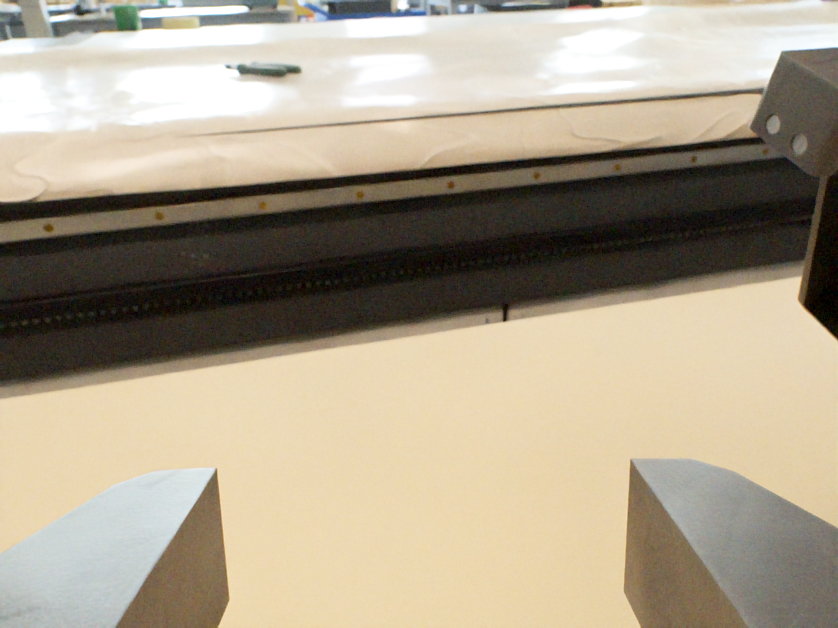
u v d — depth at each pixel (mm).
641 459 112
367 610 339
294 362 561
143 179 757
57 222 774
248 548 379
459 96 904
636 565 111
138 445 466
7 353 844
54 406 513
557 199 957
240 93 949
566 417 480
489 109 861
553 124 877
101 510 100
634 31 1516
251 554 375
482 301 995
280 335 932
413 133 834
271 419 489
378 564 366
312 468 439
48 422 494
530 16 2286
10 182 724
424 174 889
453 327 1019
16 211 778
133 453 459
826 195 202
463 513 398
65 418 498
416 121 836
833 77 155
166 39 1852
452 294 977
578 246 975
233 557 373
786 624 73
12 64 1286
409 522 393
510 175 898
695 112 926
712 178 1010
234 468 441
